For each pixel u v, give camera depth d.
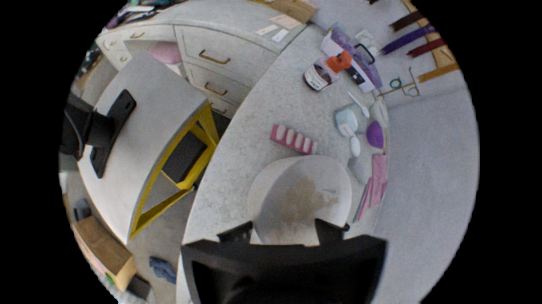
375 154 0.313
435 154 0.180
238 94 0.489
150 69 0.117
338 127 0.229
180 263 0.115
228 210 0.158
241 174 0.168
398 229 0.262
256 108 0.181
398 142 0.433
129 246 0.386
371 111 0.318
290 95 0.206
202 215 0.144
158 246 0.566
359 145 0.270
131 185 0.107
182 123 0.151
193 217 0.138
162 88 0.133
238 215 0.162
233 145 0.167
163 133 0.138
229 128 0.166
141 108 0.118
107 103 0.070
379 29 0.150
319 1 0.171
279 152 0.190
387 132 0.416
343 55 0.119
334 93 0.256
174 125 0.145
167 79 0.136
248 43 0.218
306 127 0.212
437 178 0.148
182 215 0.714
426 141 0.243
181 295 0.088
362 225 0.287
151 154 0.128
